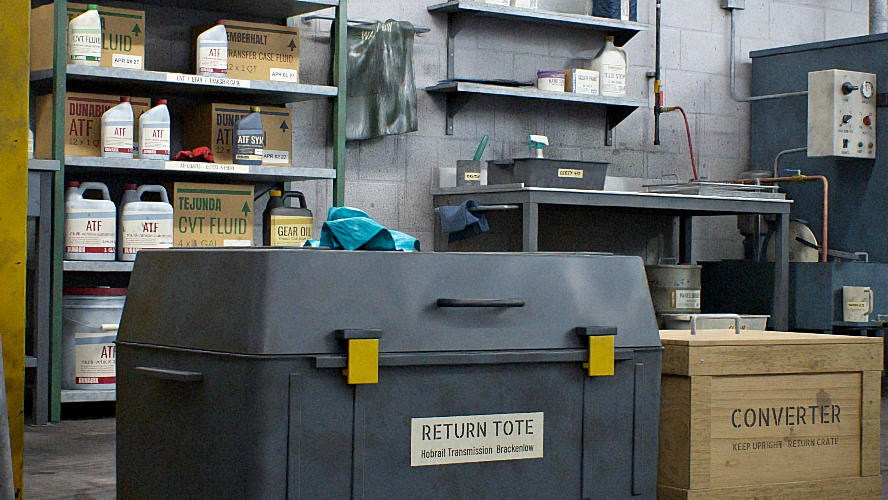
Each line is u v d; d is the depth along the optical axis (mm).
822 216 7409
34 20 6114
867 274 7467
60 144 5787
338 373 2887
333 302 2898
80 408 6318
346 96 6892
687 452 3364
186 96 6532
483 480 3069
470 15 7169
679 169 8074
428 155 7230
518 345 3112
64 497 3910
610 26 7498
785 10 8494
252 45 6397
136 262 3247
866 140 7568
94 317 5923
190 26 6581
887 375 8935
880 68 7594
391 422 2951
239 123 6242
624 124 7873
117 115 5951
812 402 3544
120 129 5957
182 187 6180
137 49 6129
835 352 3570
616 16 7567
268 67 6435
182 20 6561
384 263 2972
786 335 3688
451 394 3024
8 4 3374
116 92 6400
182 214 6180
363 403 2913
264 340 2812
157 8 6499
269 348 2811
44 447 4965
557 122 7641
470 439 3047
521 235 7521
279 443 2822
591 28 7698
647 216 7955
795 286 7517
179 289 3070
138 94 6454
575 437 3192
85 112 6006
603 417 3232
